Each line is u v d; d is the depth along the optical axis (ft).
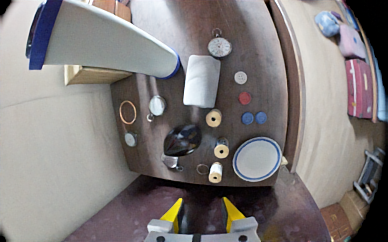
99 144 0.986
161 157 0.987
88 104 0.883
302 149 2.454
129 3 0.743
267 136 0.660
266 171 0.675
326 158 1.996
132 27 0.332
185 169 0.967
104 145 1.040
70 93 0.709
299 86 0.535
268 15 0.426
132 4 0.738
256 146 0.690
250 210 0.692
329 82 1.551
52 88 0.551
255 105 0.650
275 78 0.553
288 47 0.531
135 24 0.792
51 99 0.554
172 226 0.248
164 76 0.756
